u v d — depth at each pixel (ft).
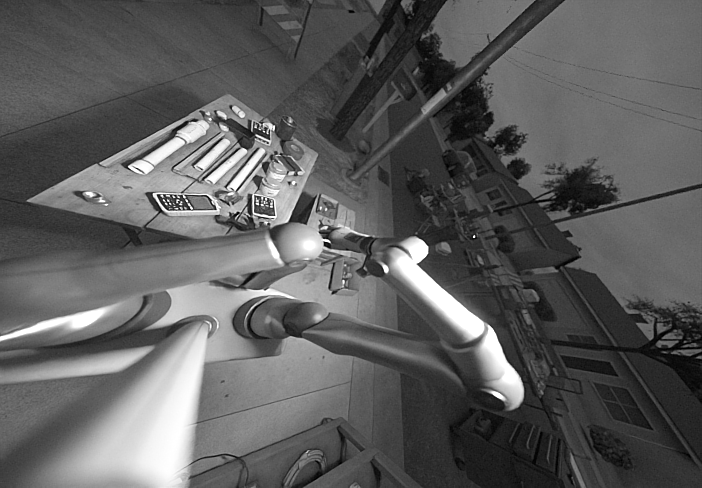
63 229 2.507
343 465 2.476
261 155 2.474
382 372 5.295
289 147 2.797
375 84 6.944
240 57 6.629
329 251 3.937
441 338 0.815
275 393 3.362
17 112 2.646
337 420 3.492
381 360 0.941
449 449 5.853
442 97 5.129
